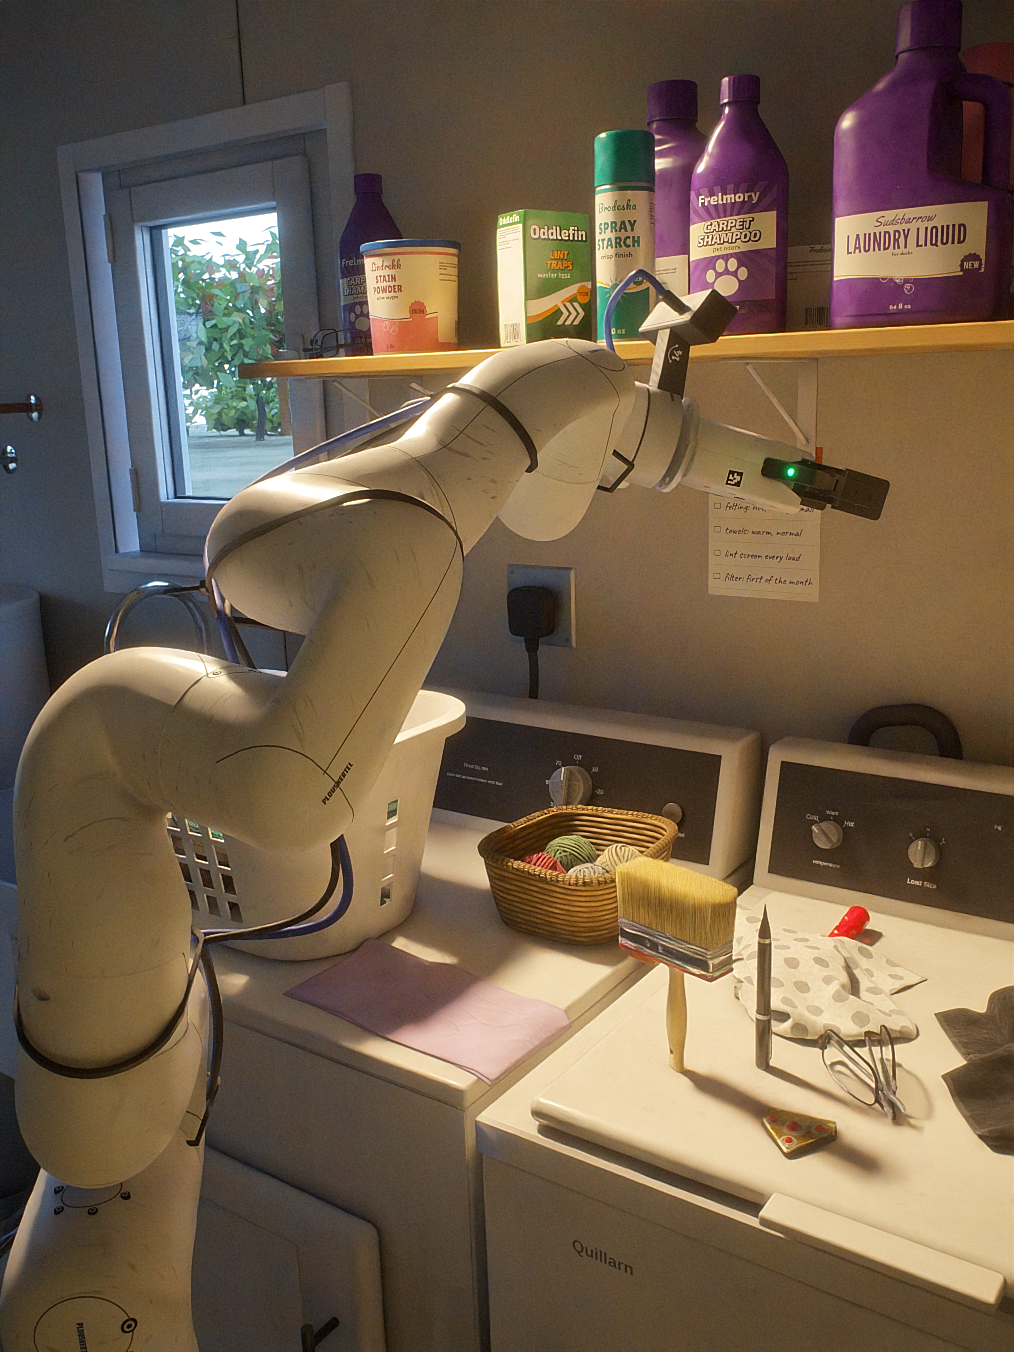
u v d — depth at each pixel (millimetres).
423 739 1290
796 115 1407
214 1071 749
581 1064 1039
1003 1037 1055
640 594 1655
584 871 1344
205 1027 738
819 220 1416
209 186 1959
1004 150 1094
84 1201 646
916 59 1103
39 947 588
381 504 612
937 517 1409
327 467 684
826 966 1137
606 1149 965
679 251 1355
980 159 1180
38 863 586
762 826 1459
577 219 1387
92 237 2162
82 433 2264
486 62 1623
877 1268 806
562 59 1559
